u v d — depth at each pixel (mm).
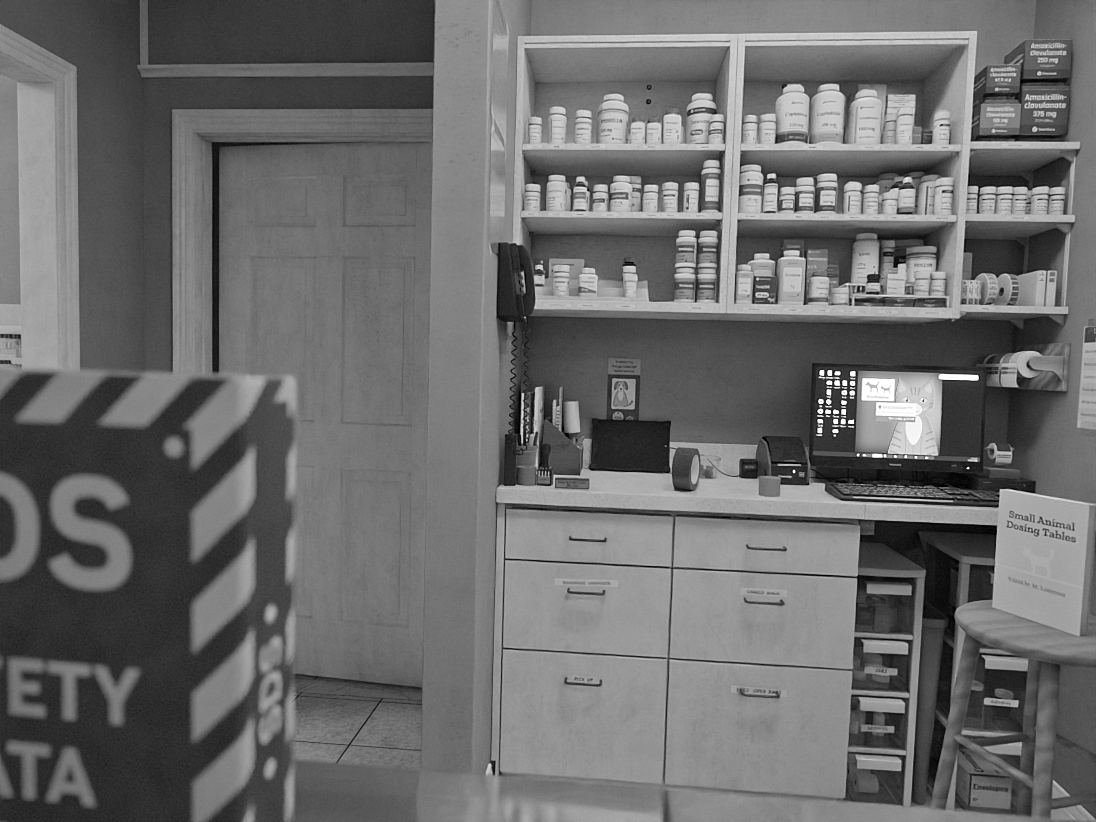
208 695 351
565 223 2199
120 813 361
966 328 2310
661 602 1974
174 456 346
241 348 2832
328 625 2833
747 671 1964
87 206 2390
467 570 1744
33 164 2255
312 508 2831
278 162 2763
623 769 2010
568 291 2166
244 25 2600
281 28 2589
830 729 1953
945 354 2320
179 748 355
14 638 363
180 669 352
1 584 363
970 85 1987
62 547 357
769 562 1942
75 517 355
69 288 2307
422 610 2761
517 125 2101
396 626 2787
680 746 1992
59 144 2252
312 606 2847
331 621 2830
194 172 2650
